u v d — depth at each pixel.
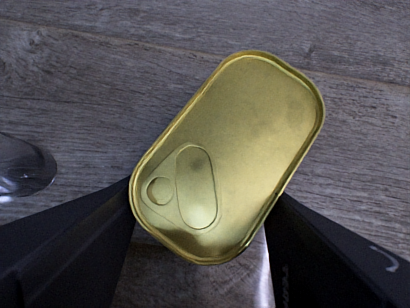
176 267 0.155
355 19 0.221
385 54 0.214
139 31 0.198
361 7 0.225
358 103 0.198
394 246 0.171
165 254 0.157
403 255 0.170
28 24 0.190
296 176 0.178
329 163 0.183
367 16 0.223
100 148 0.170
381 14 0.225
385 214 0.176
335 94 0.199
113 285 0.082
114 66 0.188
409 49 0.217
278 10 0.216
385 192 0.181
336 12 0.221
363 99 0.200
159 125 0.179
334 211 0.174
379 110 0.198
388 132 0.194
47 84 0.179
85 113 0.176
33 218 0.056
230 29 0.206
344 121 0.193
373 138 0.191
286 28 0.211
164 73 0.190
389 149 0.190
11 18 0.190
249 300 0.154
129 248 0.156
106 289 0.076
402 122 0.197
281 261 0.081
